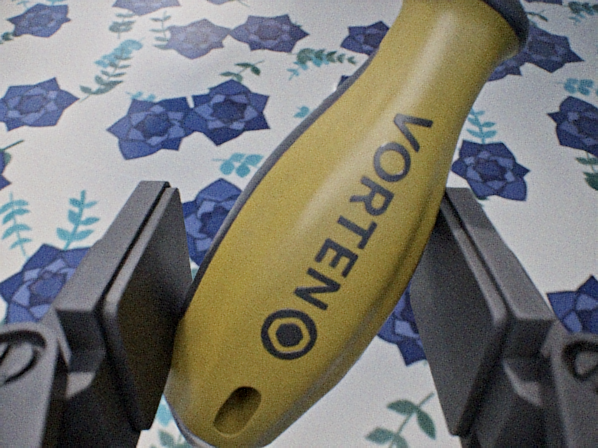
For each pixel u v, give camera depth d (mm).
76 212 283
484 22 73
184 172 305
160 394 82
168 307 86
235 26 412
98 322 60
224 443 84
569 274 266
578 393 51
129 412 72
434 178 78
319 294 74
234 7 431
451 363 77
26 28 402
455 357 75
